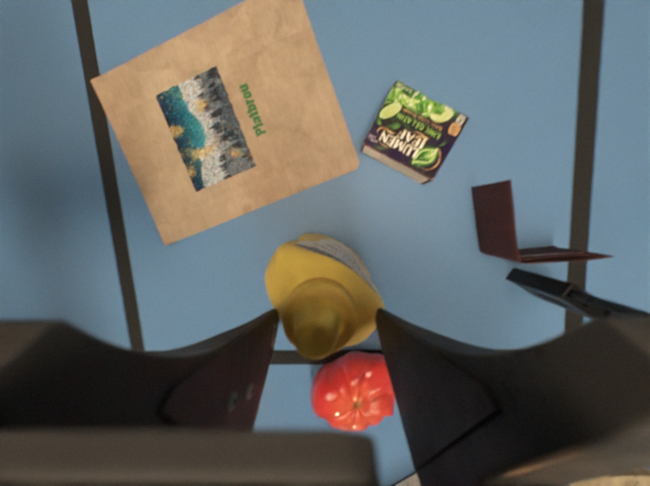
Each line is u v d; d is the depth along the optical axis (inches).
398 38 9.77
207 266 11.68
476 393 1.98
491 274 10.73
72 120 11.22
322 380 10.09
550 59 9.47
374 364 10.13
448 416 2.44
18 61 11.04
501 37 9.49
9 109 11.37
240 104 10.52
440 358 2.55
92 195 11.64
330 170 10.59
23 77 11.12
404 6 9.60
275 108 10.43
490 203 9.21
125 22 10.47
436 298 11.06
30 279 12.50
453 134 9.08
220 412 2.72
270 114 10.48
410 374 3.43
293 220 11.07
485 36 9.53
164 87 10.66
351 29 9.85
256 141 10.68
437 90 9.91
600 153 9.77
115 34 10.57
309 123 10.41
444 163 10.26
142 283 12.06
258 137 10.65
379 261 11.02
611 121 9.60
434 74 9.84
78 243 12.03
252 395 3.78
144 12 10.36
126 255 11.90
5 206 12.05
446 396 2.46
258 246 11.36
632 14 9.08
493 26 9.47
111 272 12.10
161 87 10.67
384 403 9.67
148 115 10.88
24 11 10.73
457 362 2.30
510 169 10.10
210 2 10.11
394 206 10.65
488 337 11.12
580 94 9.54
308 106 10.32
